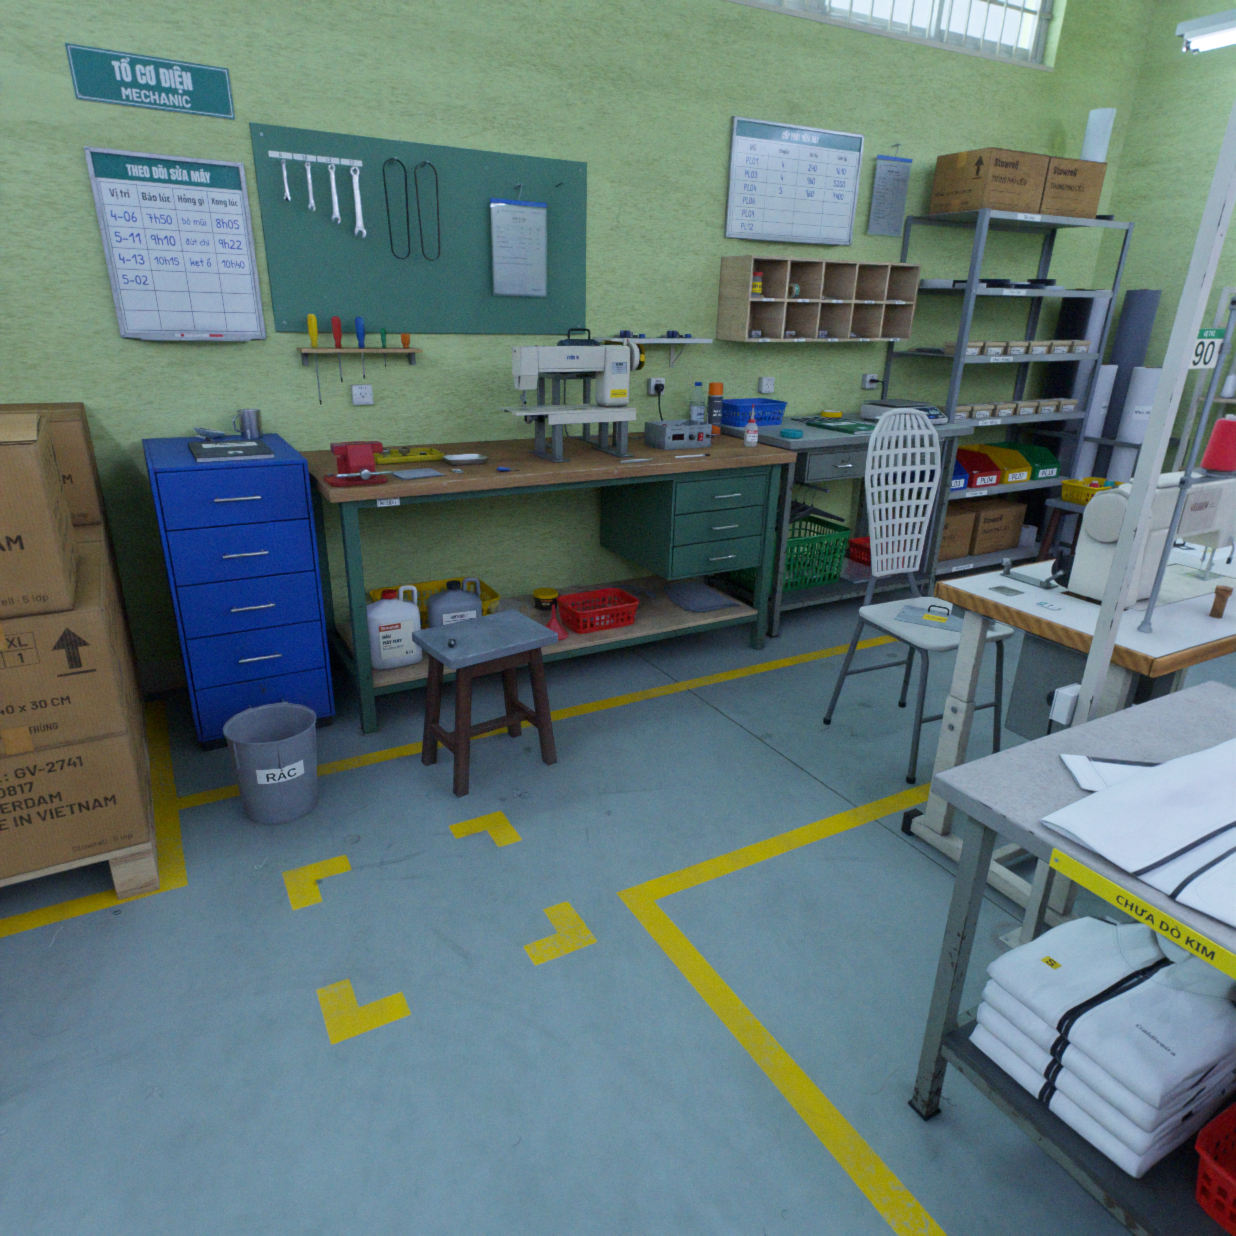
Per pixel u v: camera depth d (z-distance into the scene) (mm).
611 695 3154
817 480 3576
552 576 3761
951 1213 1394
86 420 2623
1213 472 1741
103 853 1990
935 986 1470
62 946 1902
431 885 2116
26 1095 1558
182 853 2216
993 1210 1401
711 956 1911
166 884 2101
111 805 1961
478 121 3001
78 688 1846
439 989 1802
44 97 2428
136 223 2606
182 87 2565
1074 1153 1285
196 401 2851
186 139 2612
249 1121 1514
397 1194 1398
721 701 3129
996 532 4651
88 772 1912
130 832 2002
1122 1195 1228
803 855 2268
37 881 2106
